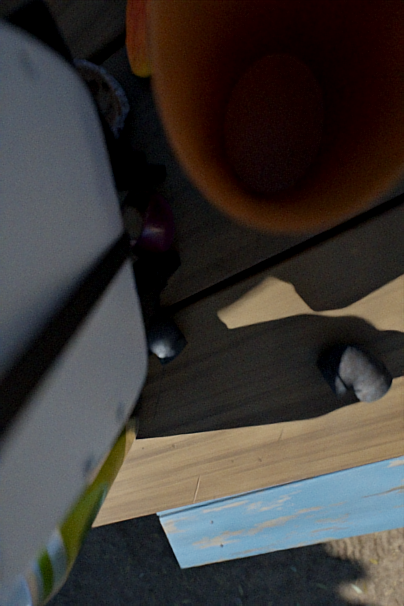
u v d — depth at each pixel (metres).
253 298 0.182
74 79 0.082
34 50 0.067
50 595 0.128
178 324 0.198
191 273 0.187
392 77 0.085
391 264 0.161
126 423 0.189
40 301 0.059
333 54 0.121
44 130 0.066
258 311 0.184
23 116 0.061
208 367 0.201
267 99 0.152
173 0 0.074
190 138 0.086
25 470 0.055
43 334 0.052
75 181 0.075
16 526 0.053
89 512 0.145
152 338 0.180
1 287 0.051
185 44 0.087
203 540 0.657
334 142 0.128
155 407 0.219
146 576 1.409
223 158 0.146
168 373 0.209
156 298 0.146
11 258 0.054
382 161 0.073
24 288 0.056
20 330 0.054
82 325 0.066
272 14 0.119
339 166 0.106
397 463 0.514
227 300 0.186
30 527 0.057
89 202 0.081
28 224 0.058
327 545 1.140
